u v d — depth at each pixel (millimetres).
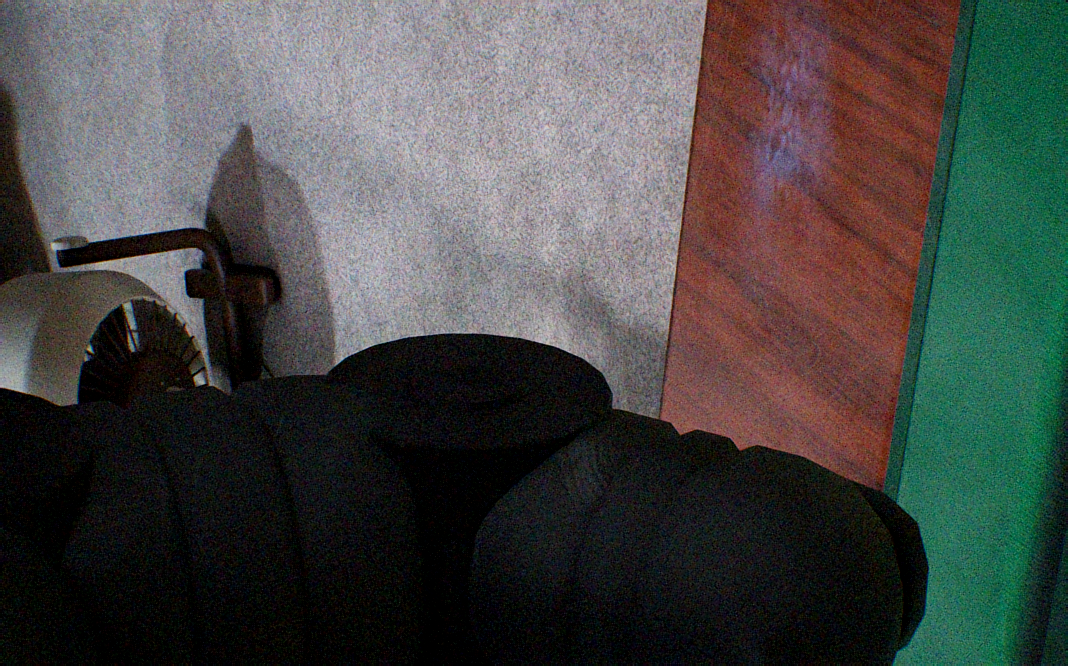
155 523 163
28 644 149
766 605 162
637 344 2452
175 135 3241
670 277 2390
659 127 2367
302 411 170
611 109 2428
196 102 3175
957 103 734
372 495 168
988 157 729
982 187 733
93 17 3396
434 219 2735
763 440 837
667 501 166
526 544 168
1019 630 762
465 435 169
